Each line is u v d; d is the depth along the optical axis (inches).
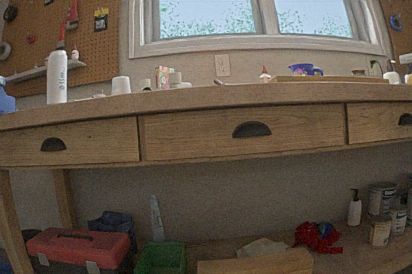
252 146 25.89
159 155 26.25
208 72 49.20
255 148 25.89
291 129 25.67
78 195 51.31
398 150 48.34
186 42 48.63
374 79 23.81
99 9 48.32
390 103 25.03
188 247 44.80
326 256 34.00
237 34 53.83
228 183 50.07
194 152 26.11
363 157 48.82
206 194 50.31
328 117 25.46
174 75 27.63
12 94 49.94
